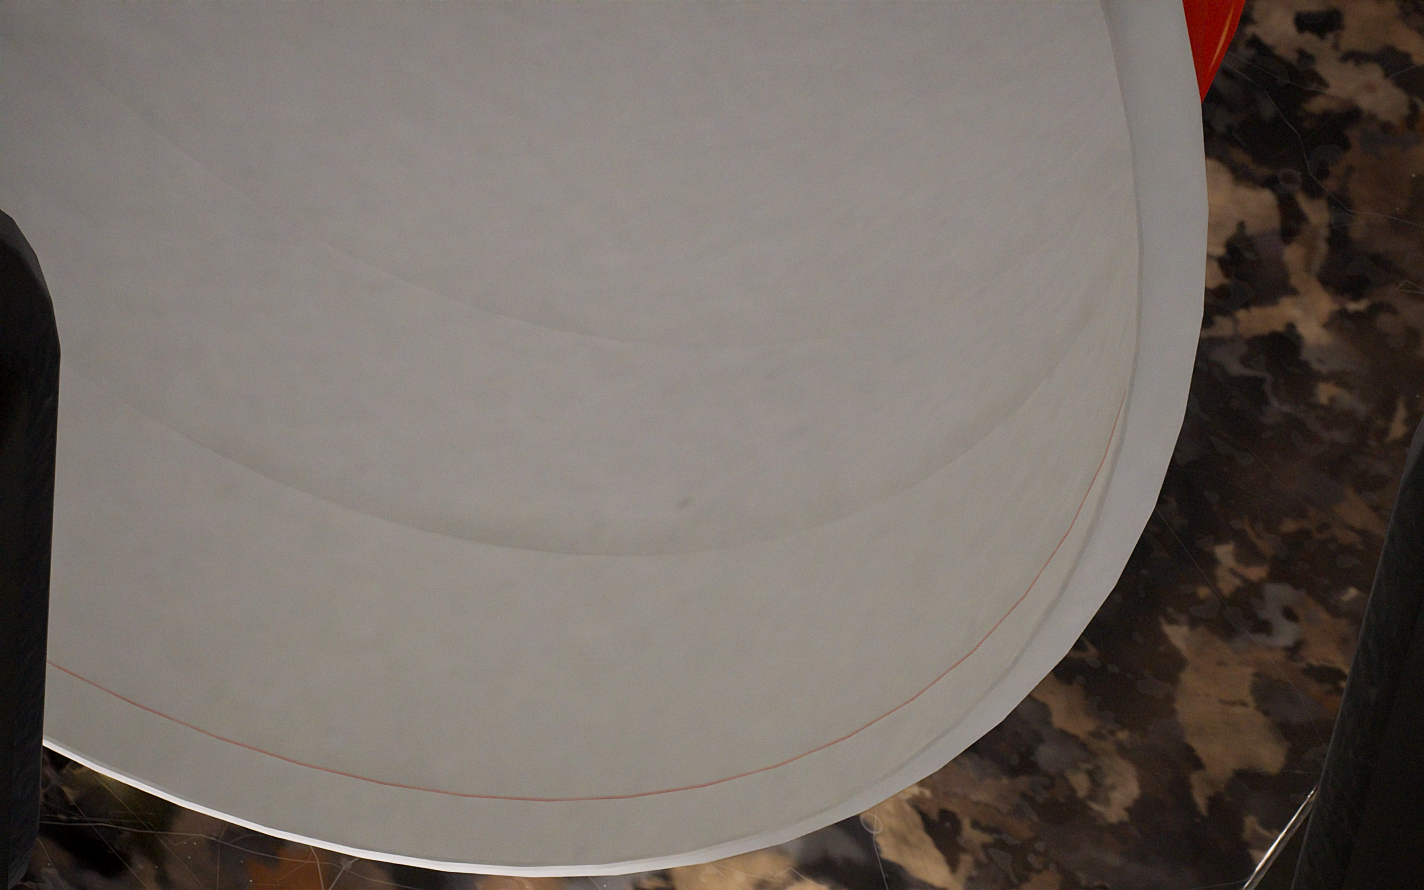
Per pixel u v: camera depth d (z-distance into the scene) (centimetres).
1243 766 30.3
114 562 17.9
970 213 17.9
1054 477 15.1
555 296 18.7
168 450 18.2
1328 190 26.9
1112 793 31.0
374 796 17.2
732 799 16.1
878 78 19.4
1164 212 13.3
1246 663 29.7
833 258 18.3
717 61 19.8
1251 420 28.3
